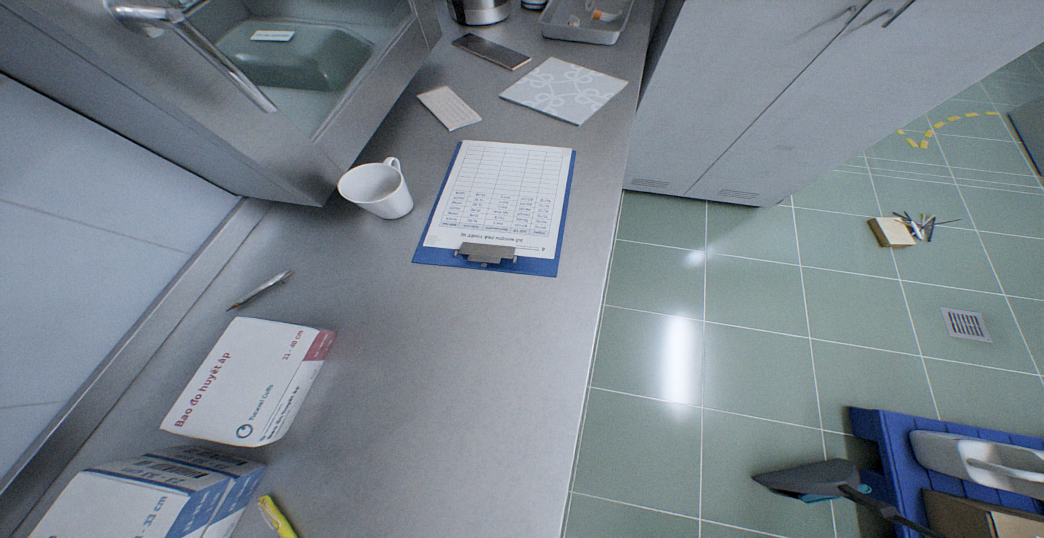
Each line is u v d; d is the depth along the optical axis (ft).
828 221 5.128
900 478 3.223
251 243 1.786
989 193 5.361
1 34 0.809
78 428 1.311
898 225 4.935
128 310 1.416
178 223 1.515
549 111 2.227
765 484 3.371
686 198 5.362
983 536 2.695
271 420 1.250
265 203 1.860
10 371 1.136
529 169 2.008
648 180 4.879
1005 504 3.120
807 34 2.549
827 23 2.451
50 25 0.749
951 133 6.015
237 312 1.601
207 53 0.924
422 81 2.437
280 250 1.763
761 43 2.675
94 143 1.192
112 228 1.299
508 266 1.697
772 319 4.396
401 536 1.193
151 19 0.834
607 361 4.156
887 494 3.265
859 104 3.057
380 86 1.892
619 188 1.945
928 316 4.399
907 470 3.253
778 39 2.622
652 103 3.463
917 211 5.204
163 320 1.508
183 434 1.221
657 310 4.468
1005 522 2.670
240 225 1.750
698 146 3.978
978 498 3.143
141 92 0.950
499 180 1.967
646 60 3.876
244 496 1.211
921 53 2.540
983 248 4.881
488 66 2.517
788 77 2.919
